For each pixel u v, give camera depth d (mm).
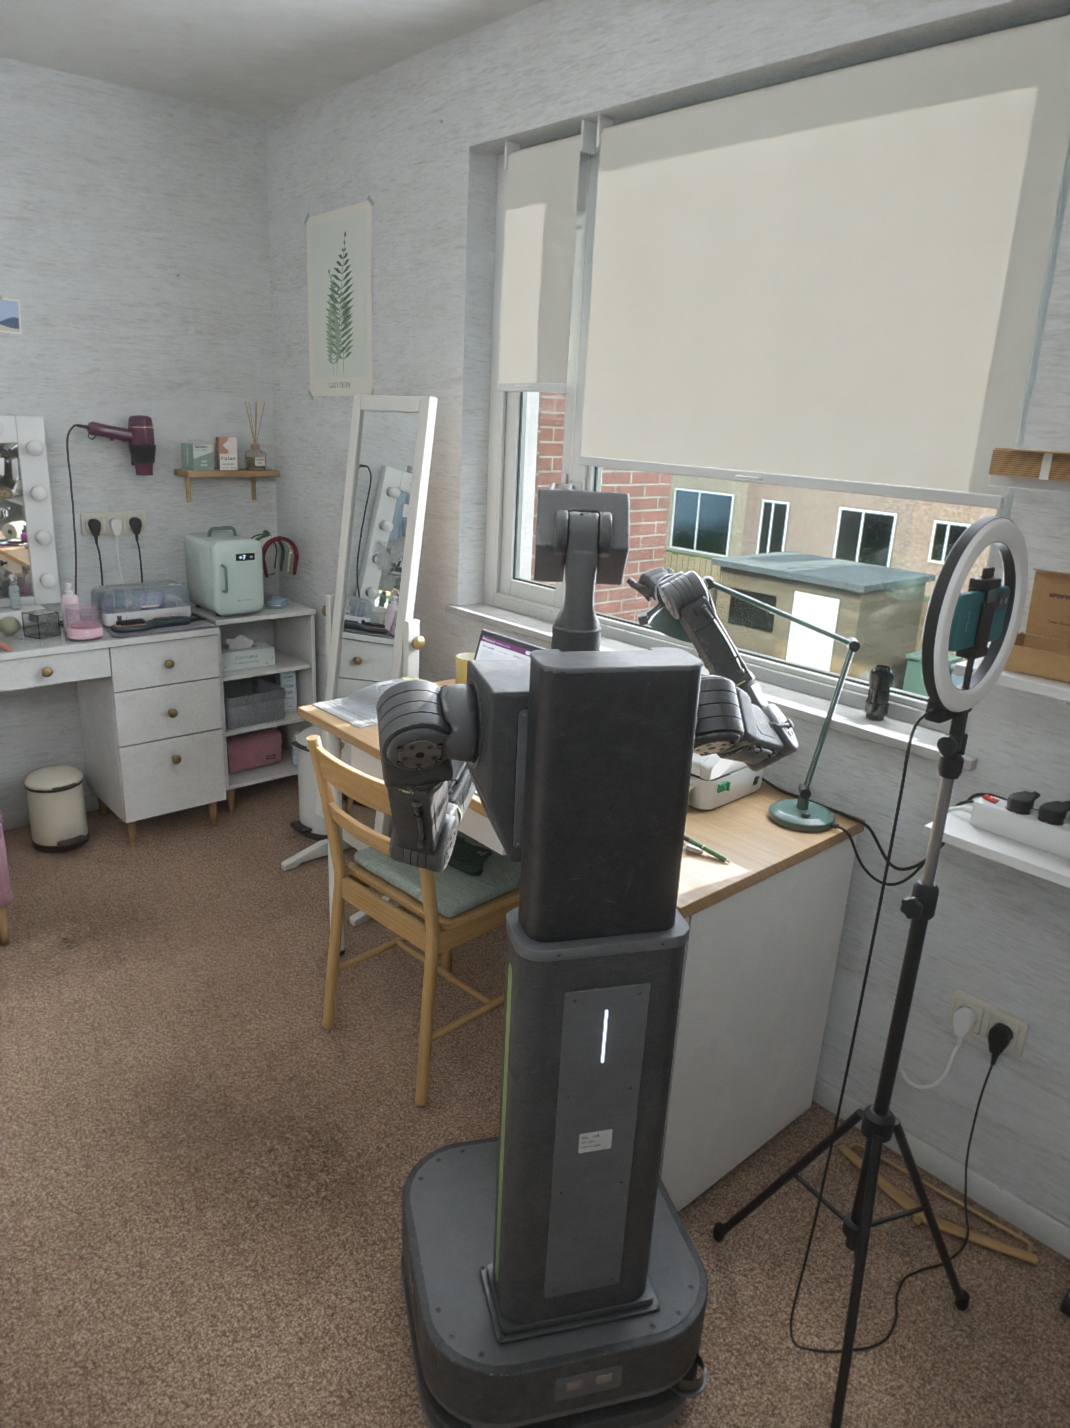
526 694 1149
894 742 1841
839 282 1820
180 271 3218
